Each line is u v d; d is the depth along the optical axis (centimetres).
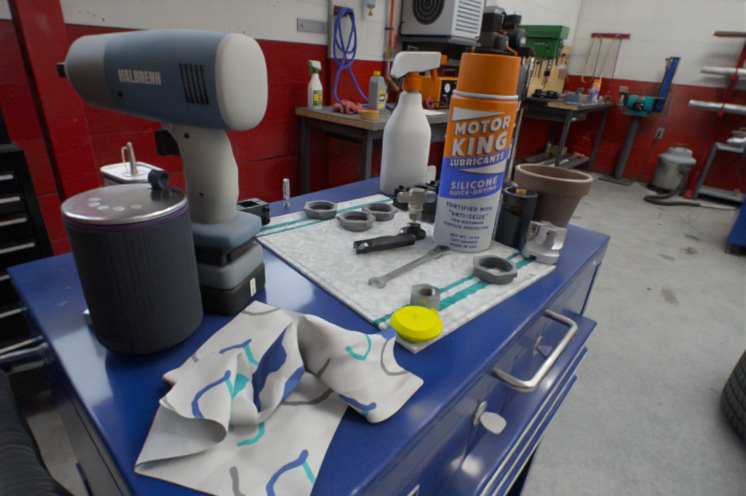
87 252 28.2
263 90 34.5
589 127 527.0
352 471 25.6
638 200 429.7
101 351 34.0
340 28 233.1
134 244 28.4
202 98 31.0
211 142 35.0
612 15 476.1
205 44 30.1
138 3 162.4
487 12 289.1
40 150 154.7
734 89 422.4
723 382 175.4
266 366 29.7
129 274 29.1
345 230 59.9
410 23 265.3
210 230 37.1
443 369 34.7
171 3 171.1
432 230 62.0
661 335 205.3
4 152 103.4
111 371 32.0
